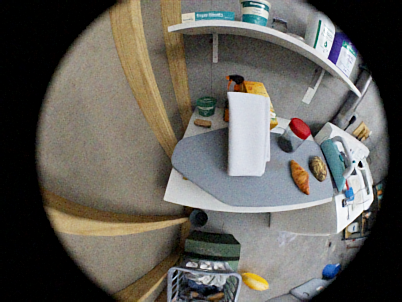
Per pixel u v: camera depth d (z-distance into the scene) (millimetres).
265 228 934
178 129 721
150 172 433
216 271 328
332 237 545
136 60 160
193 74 480
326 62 115
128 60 153
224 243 587
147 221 288
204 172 299
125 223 173
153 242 392
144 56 164
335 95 308
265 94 325
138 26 83
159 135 440
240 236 909
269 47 284
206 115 585
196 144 353
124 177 270
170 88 495
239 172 254
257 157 253
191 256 507
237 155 253
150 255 328
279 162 313
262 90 329
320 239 632
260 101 250
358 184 251
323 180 244
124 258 161
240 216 1045
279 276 484
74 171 90
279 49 274
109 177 205
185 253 519
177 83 499
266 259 693
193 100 635
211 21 133
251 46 306
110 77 145
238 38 284
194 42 320
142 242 303
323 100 390
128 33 84
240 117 253
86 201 111
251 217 1029
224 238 730
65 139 64
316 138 515
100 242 104
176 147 347
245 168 257
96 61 77
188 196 360
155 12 116
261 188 269
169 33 248
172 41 288
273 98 525
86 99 100
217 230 961
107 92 156
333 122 434
